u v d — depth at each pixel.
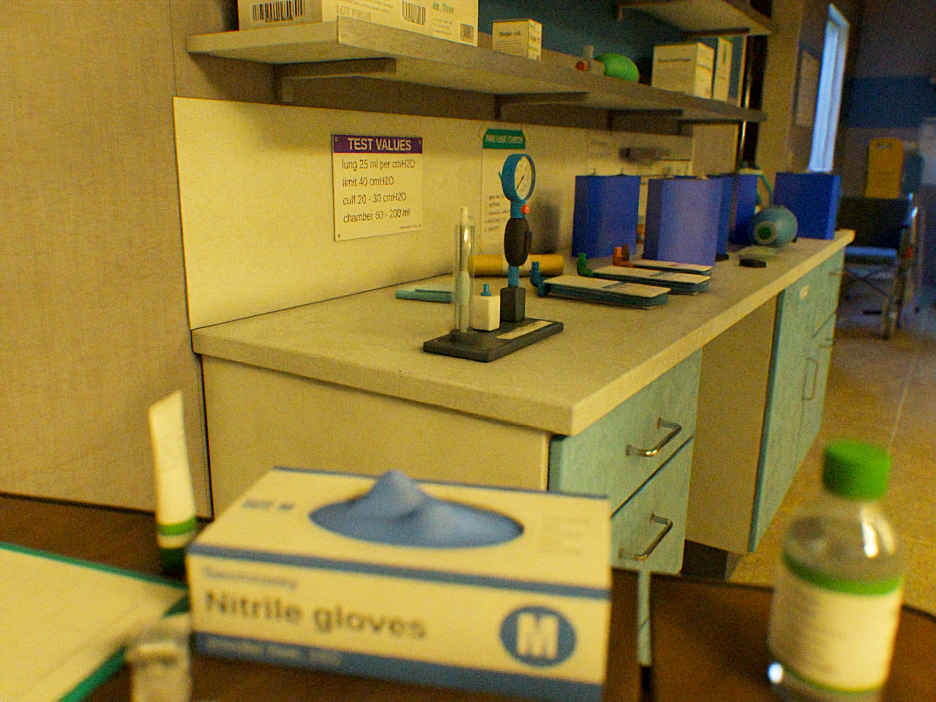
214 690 0.431
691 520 2.119
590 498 0.517
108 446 1.031
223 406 1.121
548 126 1.950
